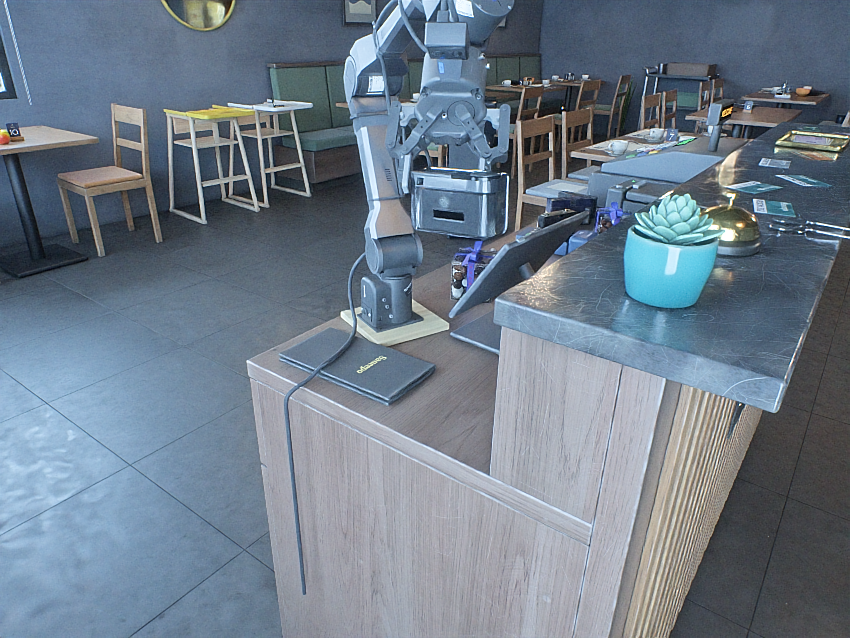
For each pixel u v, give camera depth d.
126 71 4.273
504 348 0.637
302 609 1.138
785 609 1.558
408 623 0.932
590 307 0.580
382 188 0.999
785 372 0.474
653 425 0.562
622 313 0.569
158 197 4.725
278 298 3.286
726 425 1.063
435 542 0.822
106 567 1.642
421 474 0.790
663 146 1.816
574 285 0.629
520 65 8.395
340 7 5.670
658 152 1.714
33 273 3.529
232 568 1.646
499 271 0.925
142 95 4.410
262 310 3.144
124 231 4.301
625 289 0.612
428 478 0.784
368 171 0.997
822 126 1.774
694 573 1.530
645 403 0.559
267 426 0.985
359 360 0.935
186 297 3.278
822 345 2.893
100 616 1.506
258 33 5.043
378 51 0.887
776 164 1.234
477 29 0.659
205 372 2.573
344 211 4.864
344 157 5.535
